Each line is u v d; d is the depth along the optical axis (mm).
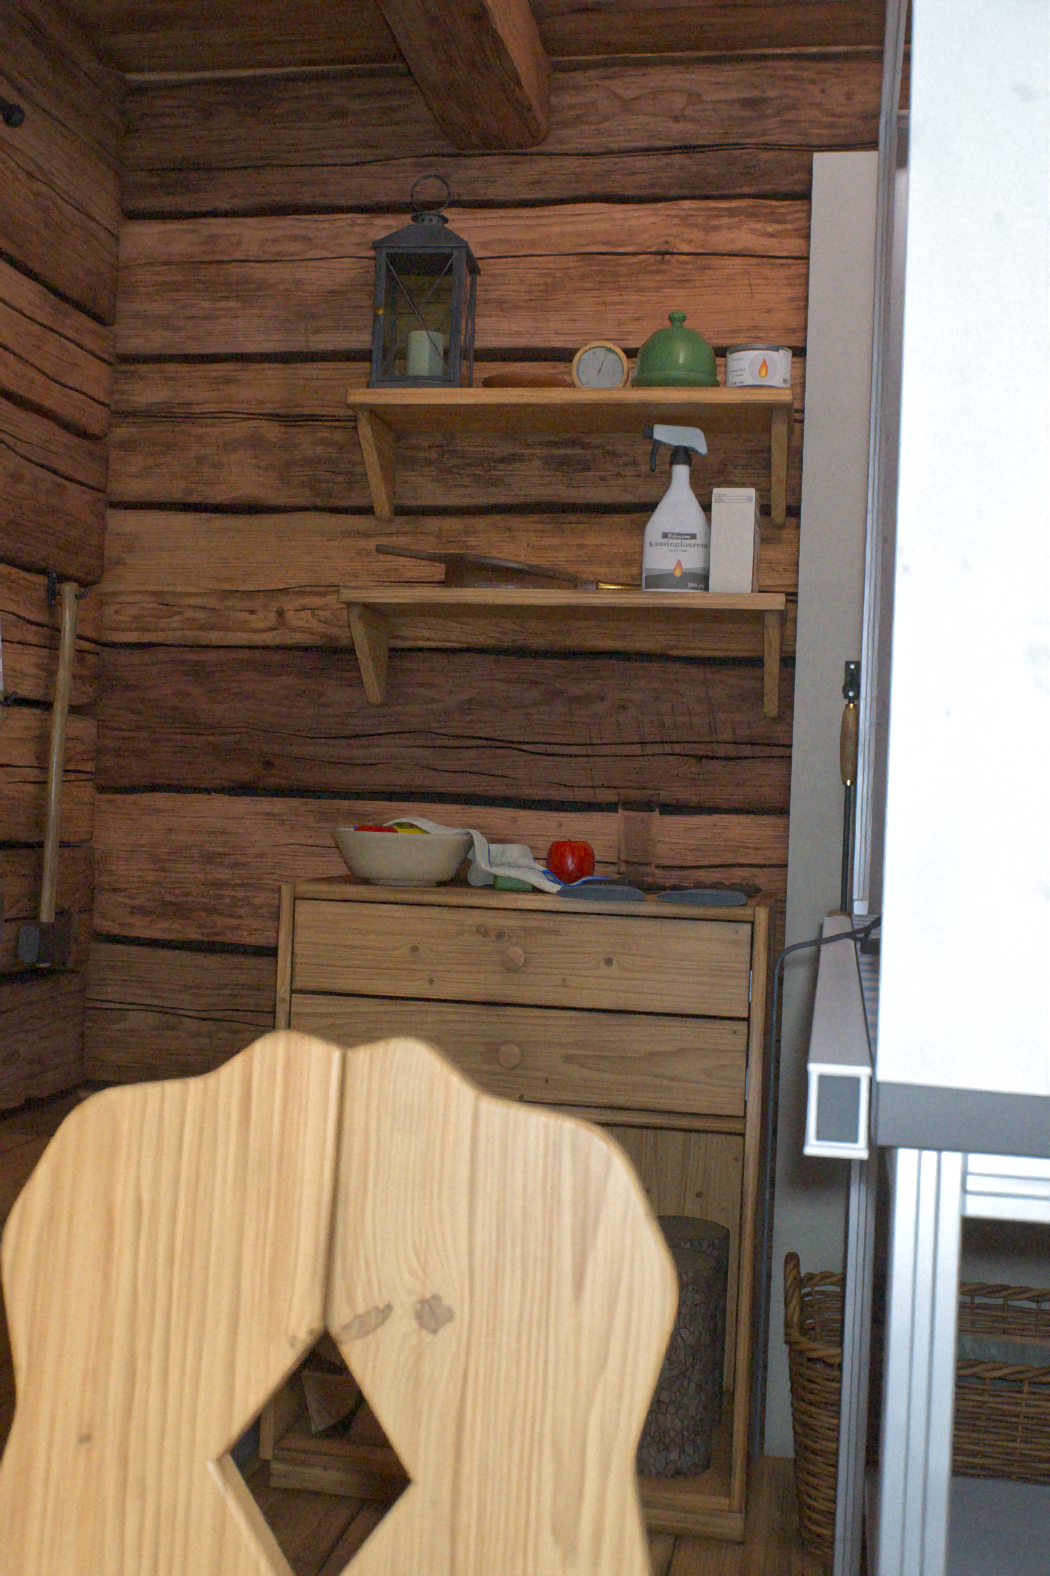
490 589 2516
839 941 1582
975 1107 753
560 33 2641
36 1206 734
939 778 747
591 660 2695
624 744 2686
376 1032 2311
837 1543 1931
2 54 2429
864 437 2570
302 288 2795
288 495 2788
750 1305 2215
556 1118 711
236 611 2802
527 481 2721
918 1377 772
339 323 2782
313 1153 721
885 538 1993
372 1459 2303
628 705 2685
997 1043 736
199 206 2825
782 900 2641
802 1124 2572
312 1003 2328
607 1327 693
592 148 2708
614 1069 2252
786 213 2651
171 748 2825
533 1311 698
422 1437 695
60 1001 2747
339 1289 710
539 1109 714
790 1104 2575
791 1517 2349
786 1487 2453
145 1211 727
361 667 2662
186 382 2824
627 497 2694
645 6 2537
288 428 2789
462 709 2732
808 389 2586
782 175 2652
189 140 2835
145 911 2832
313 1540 2218
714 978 2230
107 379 2822
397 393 2546
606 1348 691
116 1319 721
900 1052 751
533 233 2724
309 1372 2373
